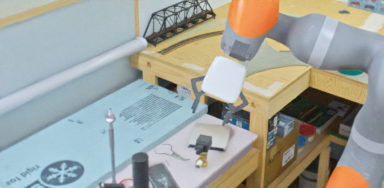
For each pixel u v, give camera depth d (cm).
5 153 199.9
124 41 248.3
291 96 233.2
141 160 166.5
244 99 151.3
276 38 158.4
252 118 226.9
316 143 279.5
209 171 201.0
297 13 299.7
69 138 210.0
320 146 283.8
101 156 201.0
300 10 303.9
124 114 226.7
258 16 146.3
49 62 216.1
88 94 238.1
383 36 151.2
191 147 213.1
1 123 204.8
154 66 246.3
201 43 259.4
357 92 233.5
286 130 247.5
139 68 252.1
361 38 147.6
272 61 245.4
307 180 322.8
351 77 235.3
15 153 200.2
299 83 236.6
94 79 238.8
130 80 258.4
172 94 243.1
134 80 260.8
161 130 217.7
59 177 189.3
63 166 194.7
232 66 149.6
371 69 145.5
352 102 317.9
